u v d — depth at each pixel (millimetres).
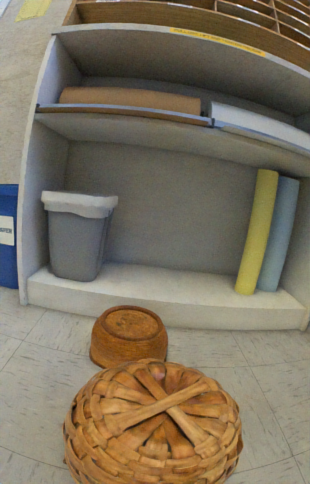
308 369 469
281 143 514
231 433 171
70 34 472
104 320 503
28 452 212
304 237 765
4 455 186
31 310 641
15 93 815
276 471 190
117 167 886
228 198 910
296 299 757
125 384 238
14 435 235
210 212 924
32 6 668
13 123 850
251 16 487
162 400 215
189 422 186
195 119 501
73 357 485
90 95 612
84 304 671
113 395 217
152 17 554
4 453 190
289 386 416
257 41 565
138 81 802
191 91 810
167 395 226
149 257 967
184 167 884
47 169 707
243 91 741
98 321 511
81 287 677
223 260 969
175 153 872
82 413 193
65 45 536
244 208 918
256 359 538
